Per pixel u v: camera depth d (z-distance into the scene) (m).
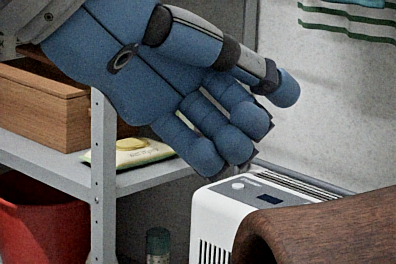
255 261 0.418
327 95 1.895
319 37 1.880
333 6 1.685
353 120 1.863
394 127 1.800
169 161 1.948
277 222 0.366
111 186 1.778
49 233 2.122
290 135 1.982
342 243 0.357
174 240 2.296
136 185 1.830
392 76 1.780
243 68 0.478
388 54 1.777
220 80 0.489
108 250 1.813
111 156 1.760
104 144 1.740
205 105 0.492
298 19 1.747
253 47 1.975
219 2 2.043
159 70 0.477
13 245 2.150
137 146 1.912
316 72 1.902
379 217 0.371
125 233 2.419
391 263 0.351
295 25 1.915
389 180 1.832
